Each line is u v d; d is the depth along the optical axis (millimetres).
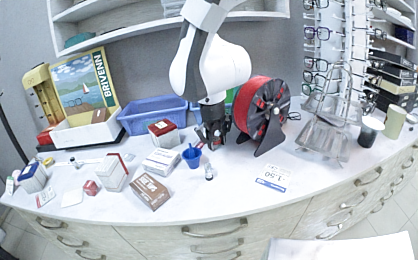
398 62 394
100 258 513
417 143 418
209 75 285
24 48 596
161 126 570
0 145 882
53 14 431
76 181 468
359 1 335
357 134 488
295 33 721
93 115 672
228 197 381
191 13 201
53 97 669
